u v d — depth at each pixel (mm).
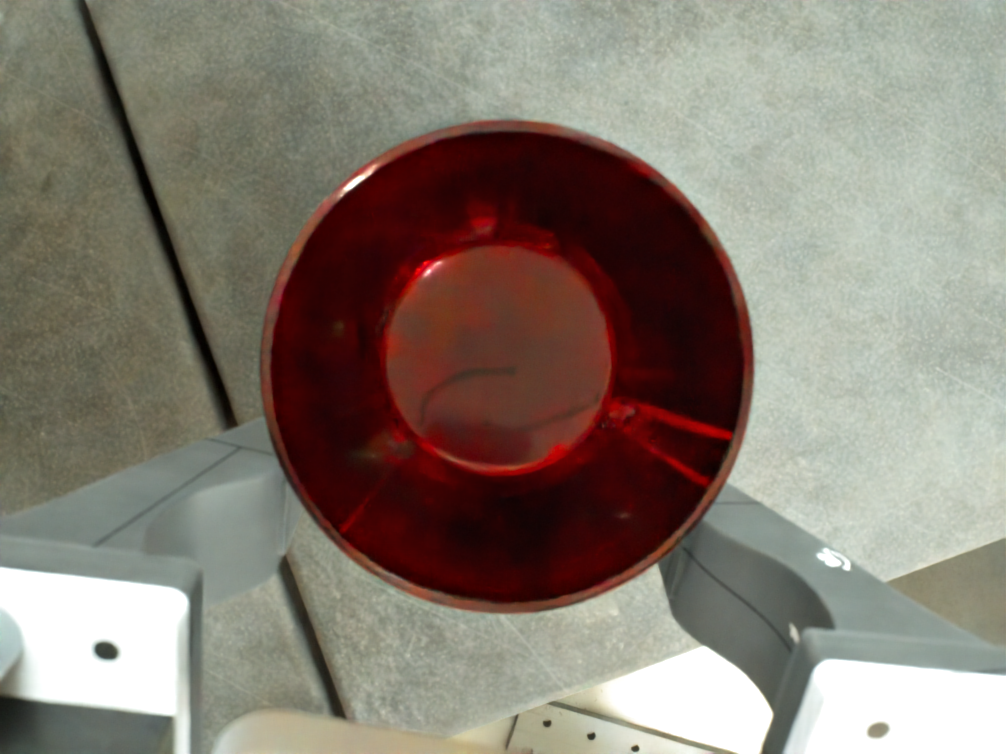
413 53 217
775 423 223
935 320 223
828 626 123
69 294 217
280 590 222
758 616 141
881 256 222
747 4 218
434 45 217
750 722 665
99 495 125
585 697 661
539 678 224
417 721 224
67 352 218
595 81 218
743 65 219
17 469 218
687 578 151
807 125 220
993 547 1149
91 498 124
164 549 126
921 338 223
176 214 217
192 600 93
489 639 224
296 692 223
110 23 214
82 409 218
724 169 220
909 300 223
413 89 217
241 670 222
